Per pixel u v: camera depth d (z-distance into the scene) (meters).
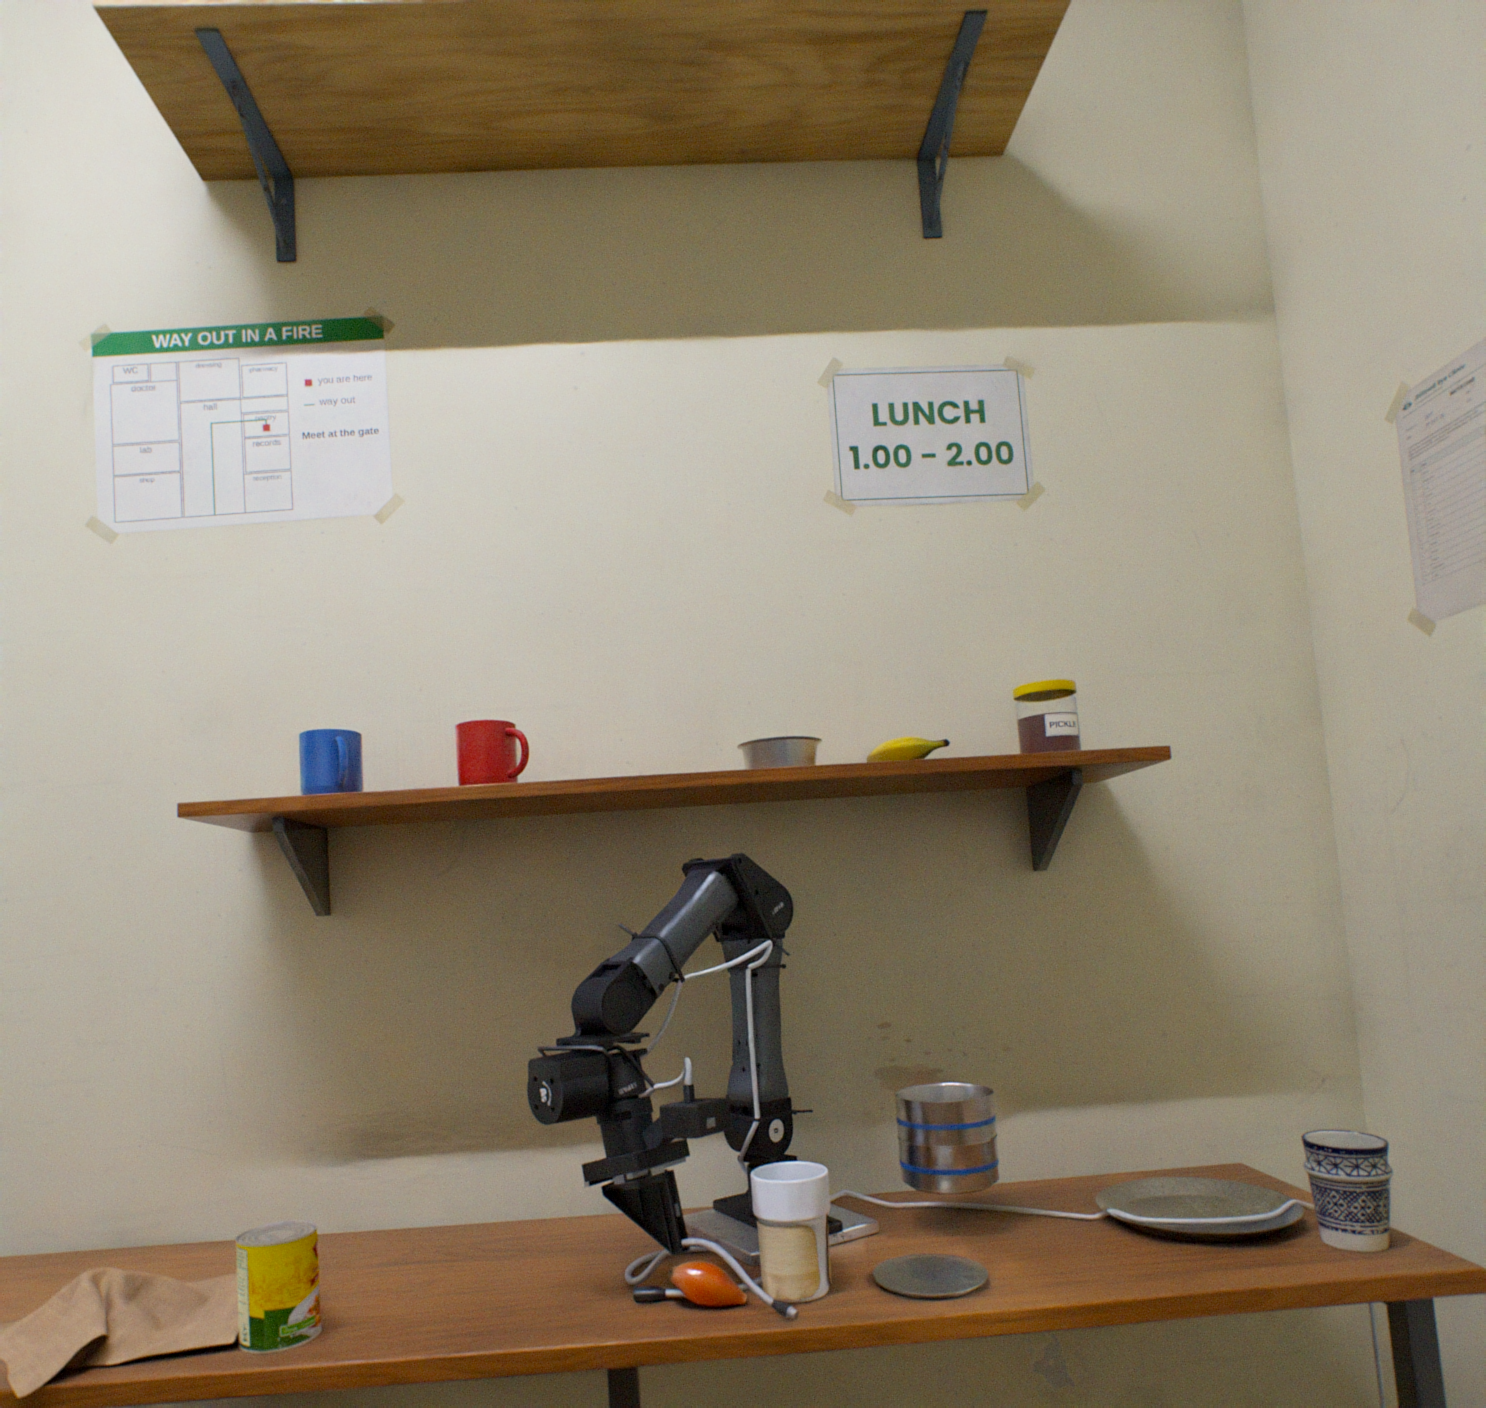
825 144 1.466
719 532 1.448
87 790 1.385
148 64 1.262
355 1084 1.367
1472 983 1.214
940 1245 1.138
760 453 1.460
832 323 1.481
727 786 1.214
